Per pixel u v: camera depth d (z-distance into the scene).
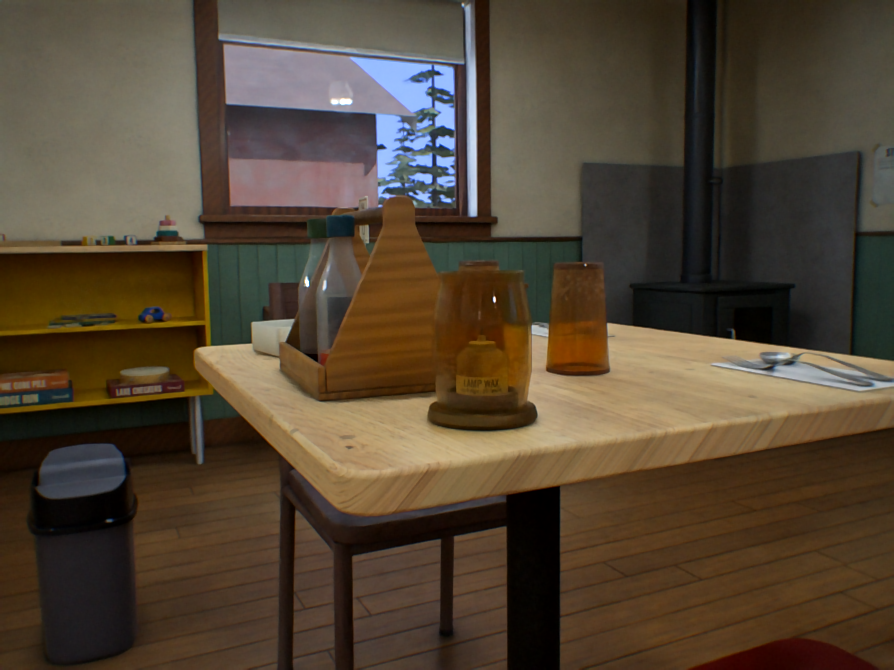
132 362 3.331
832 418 0.702
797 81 4.197
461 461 0.541
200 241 3.432
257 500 2.765
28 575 2.150
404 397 0.767
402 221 0.766
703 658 1.673
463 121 4.062
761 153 4.443
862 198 3.890
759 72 4.423
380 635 1.792
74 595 1.667
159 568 2.187
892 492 2.759
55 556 1.648
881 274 3.819
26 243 2.891
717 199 4.694
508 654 1.042
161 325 3.107
